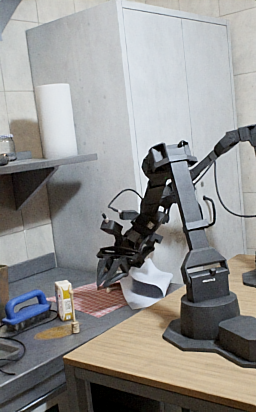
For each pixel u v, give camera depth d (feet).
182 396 2.993
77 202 6.082
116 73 5.328
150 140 5.606
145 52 5.519
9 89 5.979
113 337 3.807
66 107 5.275
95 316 4.519
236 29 6.963
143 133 5.513
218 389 2.893
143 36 5.489
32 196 5.884
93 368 3.399
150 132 5.604
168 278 5.161
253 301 4.243
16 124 6.062
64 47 5.752
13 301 4.353
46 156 5.347
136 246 4.641
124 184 5.539
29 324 4.509
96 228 5.950
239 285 4.699
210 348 3.370
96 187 5.827
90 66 5.548
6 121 5.954
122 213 5.007
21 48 6.101
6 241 5.979
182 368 3.195
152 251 5.118
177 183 3.741
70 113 5.330
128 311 4.564
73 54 5.680
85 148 5.828
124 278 5.147
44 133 5.298
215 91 6.611
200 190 6.377
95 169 5.785
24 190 5.882
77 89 5.739
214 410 2.873
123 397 6.183
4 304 4.664
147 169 3.978
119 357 3.452
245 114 7.106
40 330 4.335
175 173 3.759
